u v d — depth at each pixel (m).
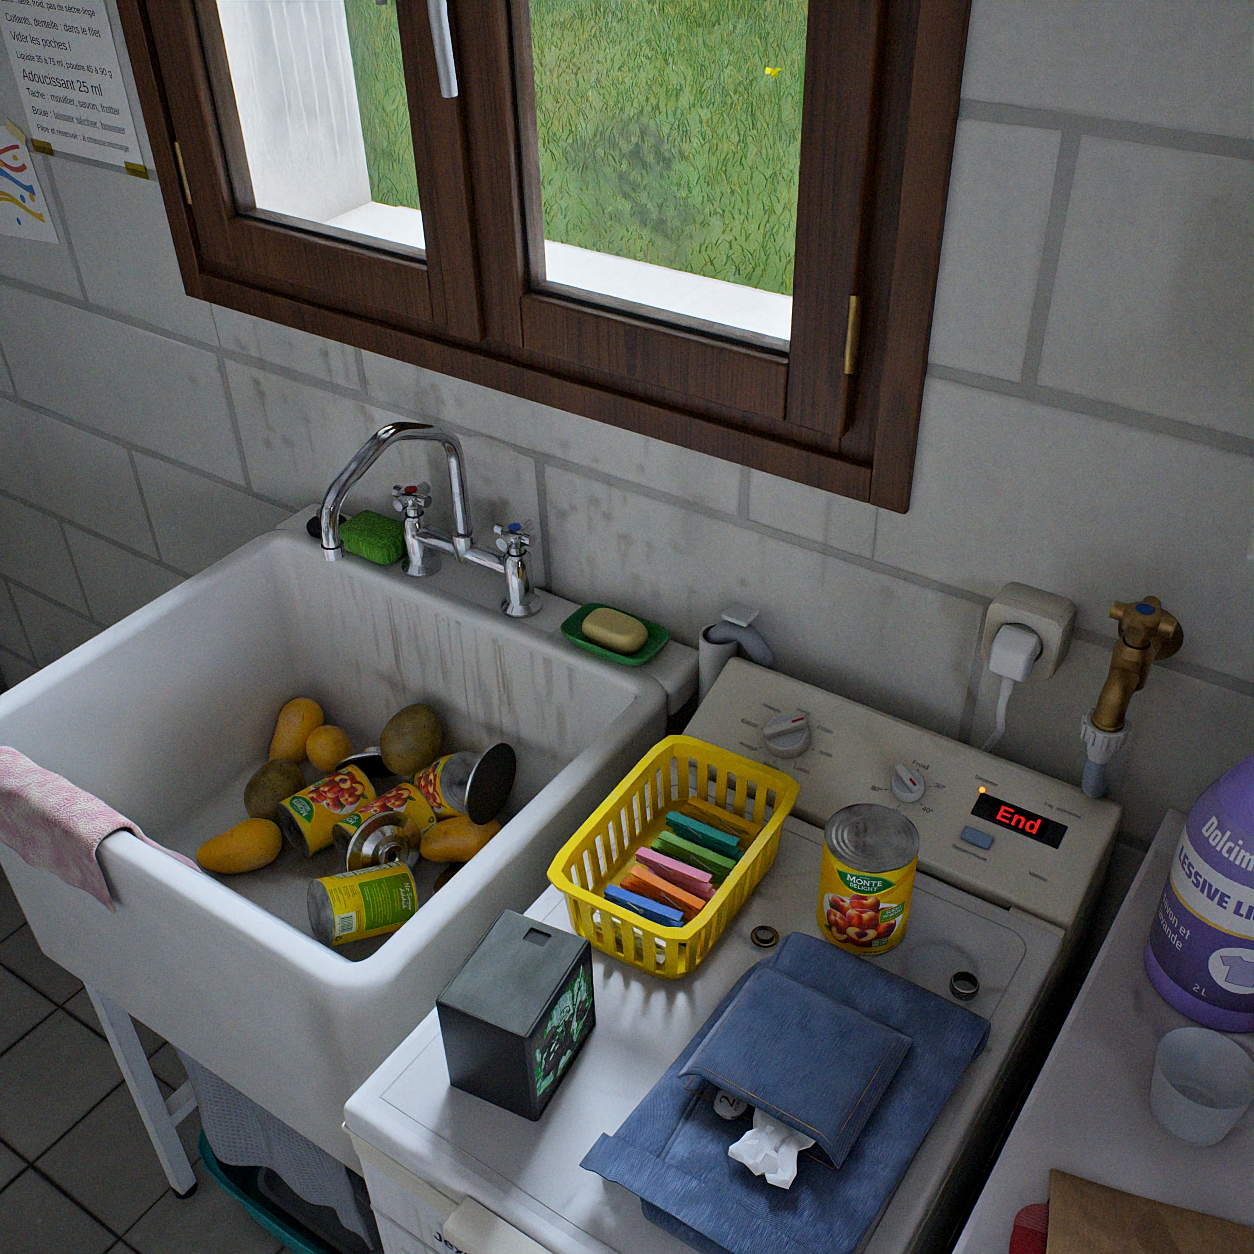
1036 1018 1.112
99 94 1.522
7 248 1.809
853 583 1.261
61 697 1.421
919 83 0.969
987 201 0.995
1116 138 0.921
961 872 1.144
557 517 1.452
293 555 1.620
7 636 2.517
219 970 1.198
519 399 1.390
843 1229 0.870
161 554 2.006
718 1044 0.951
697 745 1.183
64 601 2.292
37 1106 1.987
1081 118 0.927
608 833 1.131
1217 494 1.010
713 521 1.323
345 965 1.089
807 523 1.254
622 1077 0.997
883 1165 0.904
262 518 1.793
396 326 1.442
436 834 1.540
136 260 1.653
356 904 1.426
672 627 1.438
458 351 1.393
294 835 1.584
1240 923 0.926
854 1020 0.968
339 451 1.617
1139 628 1.018
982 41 0.937
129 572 2.096
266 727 1.709
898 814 1.071
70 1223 1.837
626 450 1.340
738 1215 0.867
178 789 1.611
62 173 1.647
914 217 1.025
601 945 1.084
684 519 1.344
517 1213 0.913
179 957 1.242
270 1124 1.390
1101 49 0.895
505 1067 0.941
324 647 1.687
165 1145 1.785
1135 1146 0.920
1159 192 0.922
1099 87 0.909
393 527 1.563
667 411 1.271
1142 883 1.113
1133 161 0.921
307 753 1.660
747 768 1.161
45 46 1.533
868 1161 0.905
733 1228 0.860
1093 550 1.095
